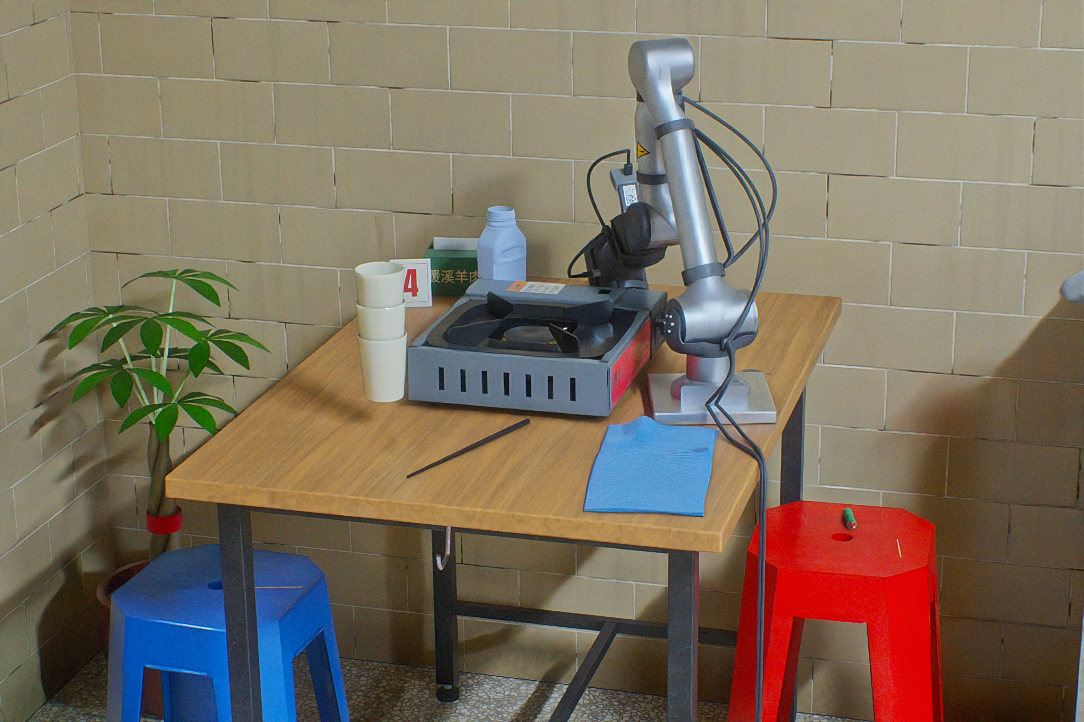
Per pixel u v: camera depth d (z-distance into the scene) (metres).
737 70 3.276
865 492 3.435
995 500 3.380
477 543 3.657
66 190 3.589
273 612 2.915
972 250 3.264
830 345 3.373
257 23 3.468
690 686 2.587
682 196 2.822
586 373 2.773
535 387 2.799
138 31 3.532
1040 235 3.228
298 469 2.654
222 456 2.700
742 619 3.115
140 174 3.613
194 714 3.238
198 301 3.659
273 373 3.663
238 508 2.683
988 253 3.258
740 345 2.818
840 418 3.407
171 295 3.491
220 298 3.645
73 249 3.628
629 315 2.954
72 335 3.448
